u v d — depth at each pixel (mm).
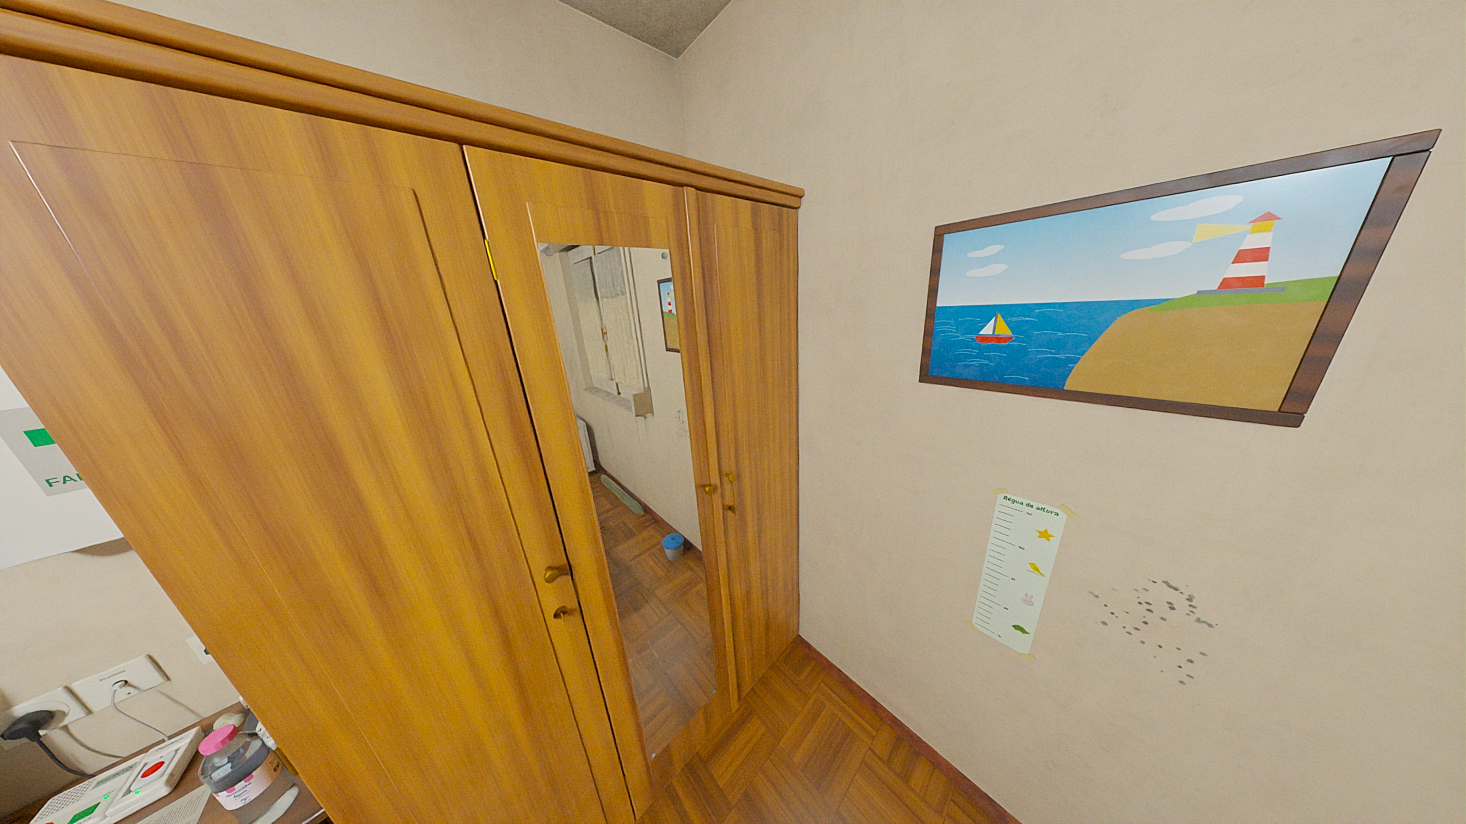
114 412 343
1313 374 465
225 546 405
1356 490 471
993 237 686
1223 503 560
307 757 486
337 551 468
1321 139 433
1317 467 489
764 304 974
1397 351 429
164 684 721
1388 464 450
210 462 385
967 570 903
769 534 1202
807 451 1234
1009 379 722
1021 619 832
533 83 973
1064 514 719
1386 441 448
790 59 929
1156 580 640
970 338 757
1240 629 578
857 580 1203
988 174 681
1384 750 503
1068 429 683
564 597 714
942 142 724
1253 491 535
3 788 621
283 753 468
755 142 1080
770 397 1069
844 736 1231
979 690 959
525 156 552
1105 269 584
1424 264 406
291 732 470
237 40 344
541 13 958
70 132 306
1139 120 532
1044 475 730
